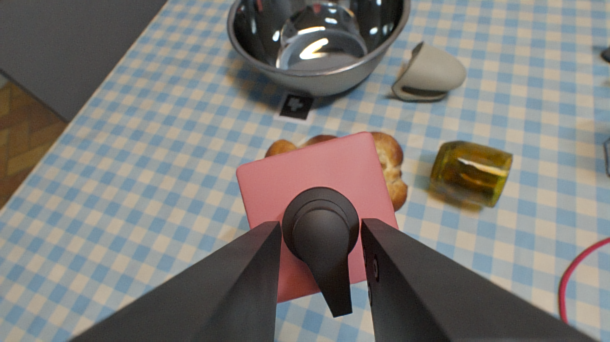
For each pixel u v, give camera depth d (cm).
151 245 49.8
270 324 10.7
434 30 62.8
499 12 62.7
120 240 50.9
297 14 65.9
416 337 5.9
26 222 55.0
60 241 52.3
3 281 50.4
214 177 54.0
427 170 49.2
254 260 8.7
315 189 14.2
